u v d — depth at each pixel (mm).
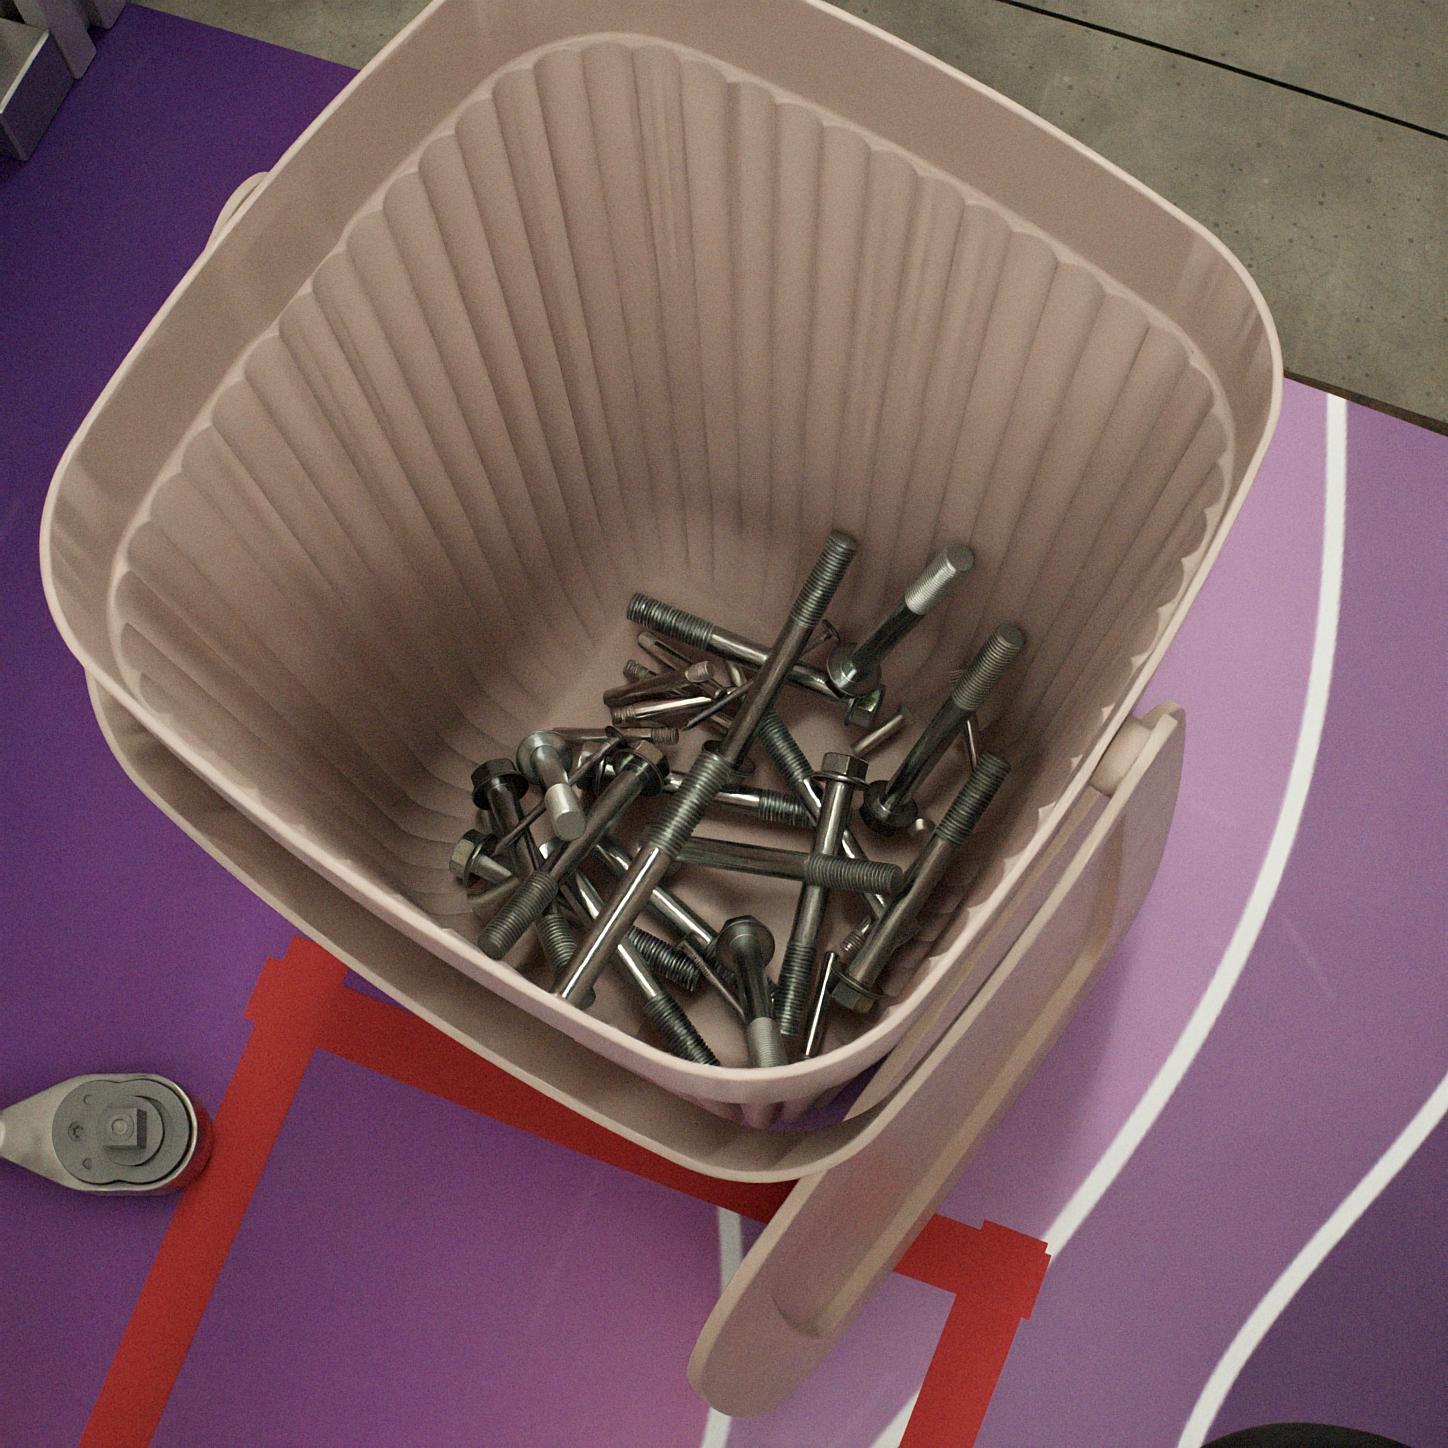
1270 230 1612
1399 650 715
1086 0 1680
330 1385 637
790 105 476
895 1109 421
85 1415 633
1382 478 735
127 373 412
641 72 489
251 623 511
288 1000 676
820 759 698
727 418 635
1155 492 504
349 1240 652
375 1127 663
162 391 429
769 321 568
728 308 574
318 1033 672
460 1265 650
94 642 416
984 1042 582
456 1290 647
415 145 469
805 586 651
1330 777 701
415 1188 657
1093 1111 666
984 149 450
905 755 699
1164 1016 675
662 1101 456
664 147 517
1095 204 440
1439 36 1674
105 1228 652
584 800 694
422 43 443
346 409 507
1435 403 1566
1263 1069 670
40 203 770
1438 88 1657
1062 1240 653
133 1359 638
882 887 631
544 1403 636
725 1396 515
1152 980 679
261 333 455
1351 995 677
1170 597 449
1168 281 444
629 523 701
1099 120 1643
